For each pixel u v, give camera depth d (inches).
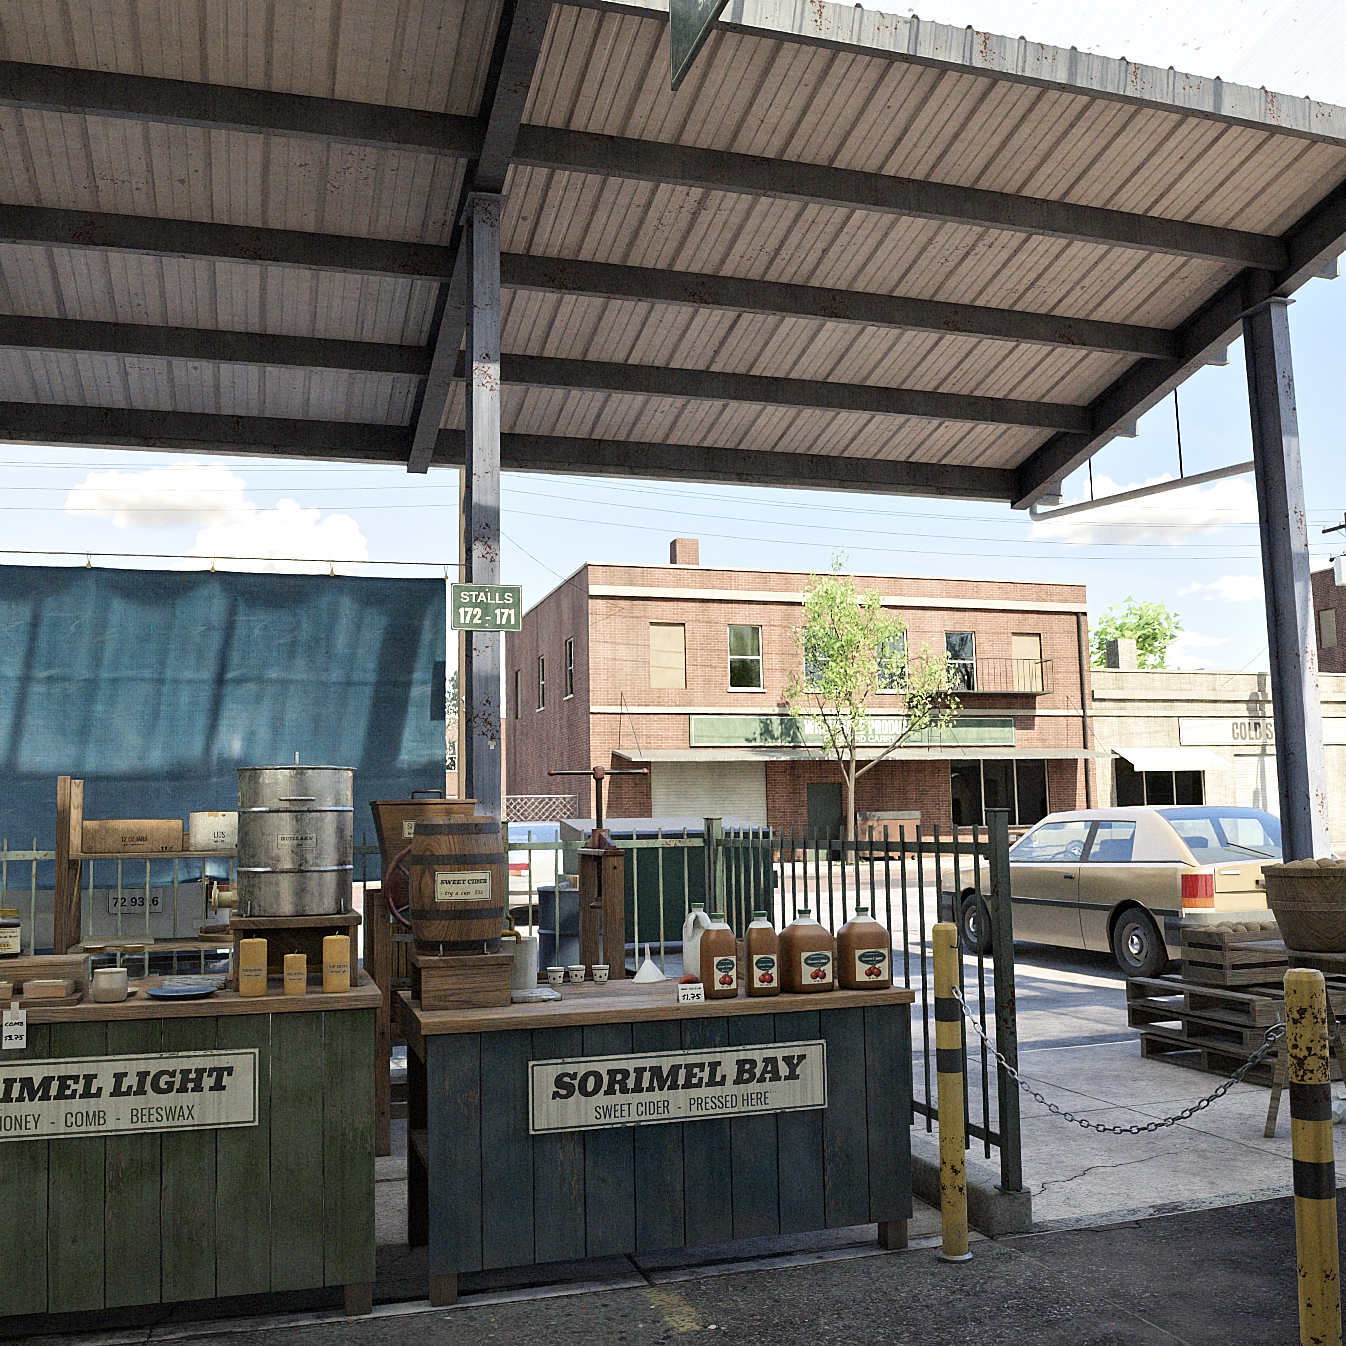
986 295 341.74
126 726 251.67
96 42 236.54
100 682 248.88
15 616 244.05
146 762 252.26
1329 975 257.57
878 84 265.38
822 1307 135.47
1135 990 272.58
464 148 263.16
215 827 205.09
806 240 313.42
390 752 266.20
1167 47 260.20
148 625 251.53
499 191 269.04
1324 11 252.59
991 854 163.85
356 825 262.01
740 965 170.95
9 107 249.60
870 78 262.92
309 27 238.61
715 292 323.54
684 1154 146.62
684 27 138.47
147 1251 129.07
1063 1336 125.58
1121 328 359.43
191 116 247.43
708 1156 147.40
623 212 298.33
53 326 316.58
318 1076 136.02
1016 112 275.50
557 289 311.73
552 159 268.59
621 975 216.43
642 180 277.18
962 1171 149.62
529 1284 144.08
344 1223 135.01
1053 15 249.92
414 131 260.43
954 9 246.90
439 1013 144.46
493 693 257.27
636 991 160.82
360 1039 137.72
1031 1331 127.16
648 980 169.60
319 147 269.08
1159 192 304.94
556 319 337.14
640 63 254.29
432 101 259.47
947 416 388.99
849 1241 157.02
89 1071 129.07
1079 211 307.14
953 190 297.12
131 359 337.41
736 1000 150.93
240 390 356.67
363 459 379.40
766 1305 136.46
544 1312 135.55
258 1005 134.22
